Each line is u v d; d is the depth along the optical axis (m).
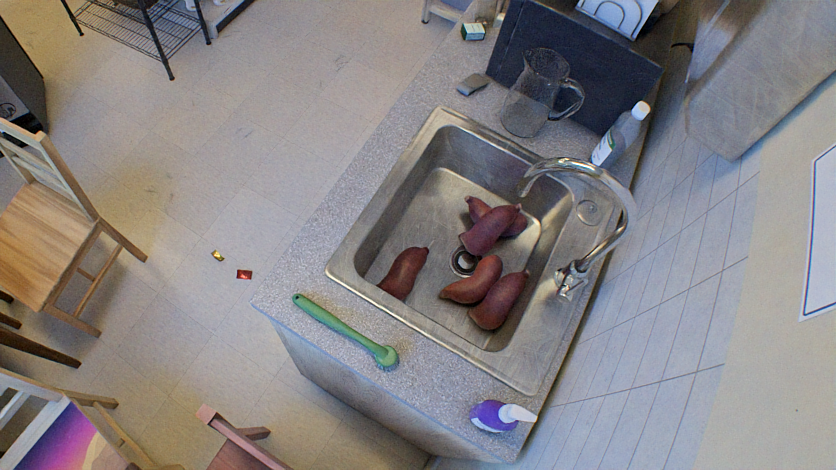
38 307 1.445
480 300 1.141
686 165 0.807
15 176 2.187
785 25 0.399
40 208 1.593
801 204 0.402
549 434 0.804
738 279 0.473
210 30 2.450
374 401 1.180
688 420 0.436
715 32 0.537
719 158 0.668
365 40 2.486
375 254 1.187
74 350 1.834
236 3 2.457
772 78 0.455
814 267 0.342
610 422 0.611
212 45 2.496
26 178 1.604
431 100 1.174
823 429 0.253
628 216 0.694
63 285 1.532
